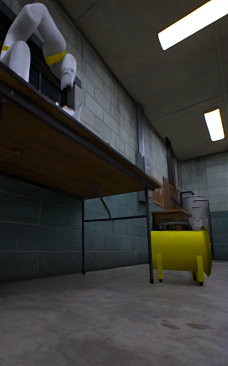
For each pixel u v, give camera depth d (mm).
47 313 760
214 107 3657
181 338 574
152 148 4141
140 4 2136
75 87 2229
